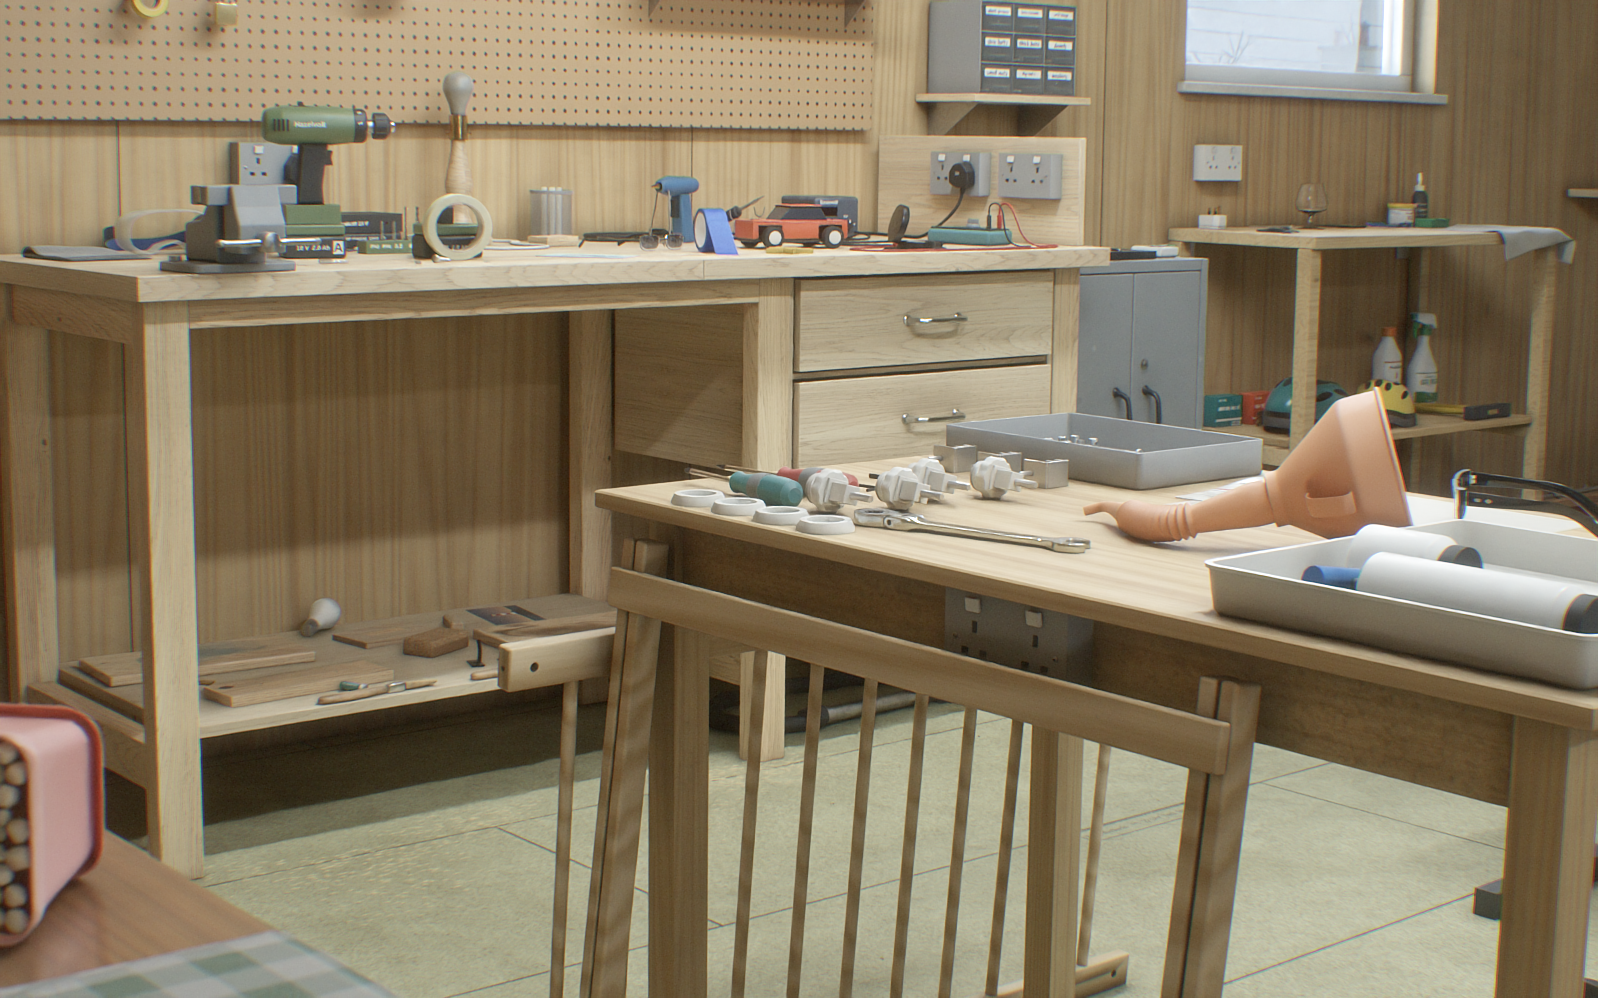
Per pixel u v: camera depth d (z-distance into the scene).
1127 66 5.422
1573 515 2.105
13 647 3.756
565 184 4.435
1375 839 3.688
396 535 4.287
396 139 4.184
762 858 3.558
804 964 3.100
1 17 3.657
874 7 4.889
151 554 3.300
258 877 3.424
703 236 4.054
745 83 4.656
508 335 4.393
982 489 2.325
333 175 4.110
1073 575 1.930
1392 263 6.199
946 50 4.949
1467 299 6.452
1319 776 4.058
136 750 3.430
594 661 2.341
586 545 4.462
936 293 4.230
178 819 3.377
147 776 3.377
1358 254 6.095
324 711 3.573
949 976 2.807
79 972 0.817
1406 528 1.947
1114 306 4.749
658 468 4.665
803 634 2.091
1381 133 6.099
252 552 4.097
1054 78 5.026
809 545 2.103
